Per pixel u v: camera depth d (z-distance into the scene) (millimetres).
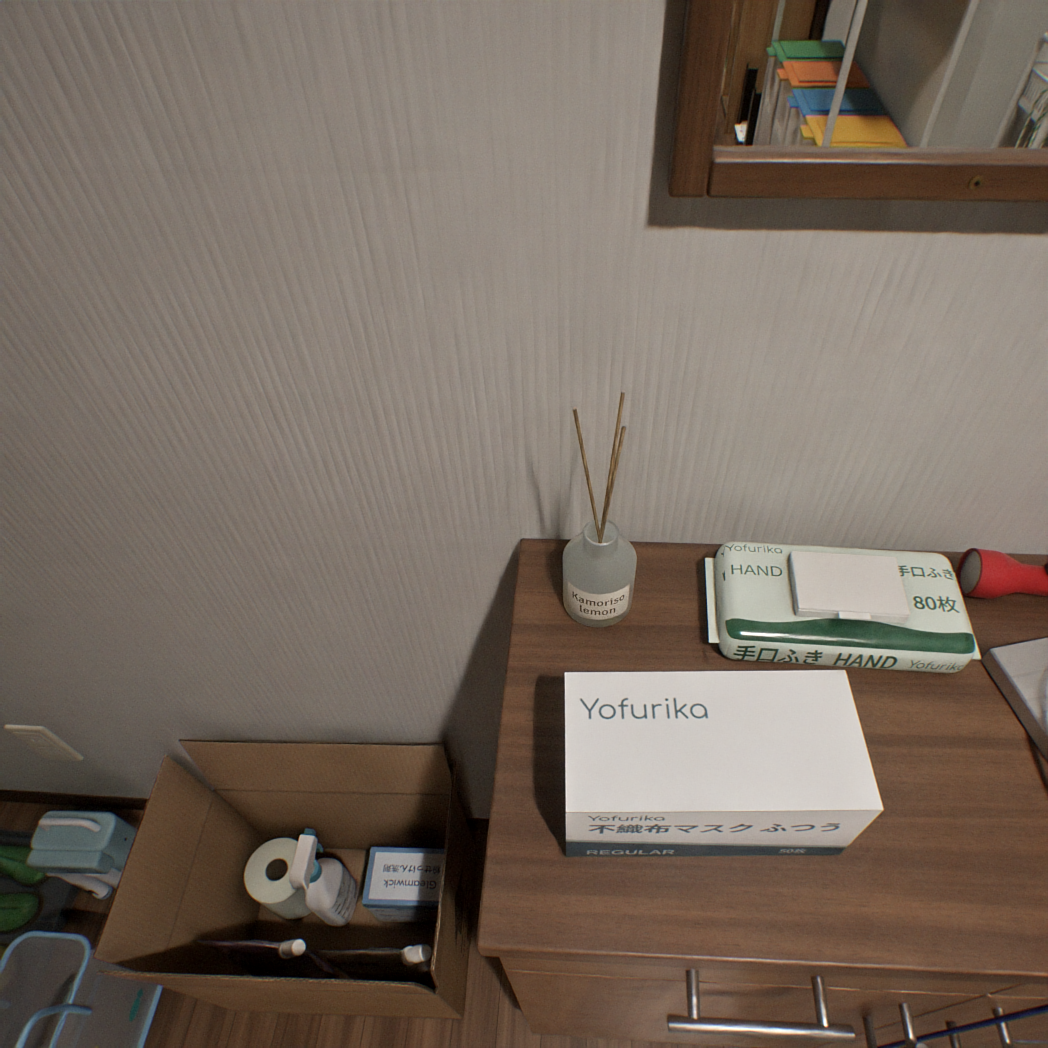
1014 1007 611
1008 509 616
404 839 1287
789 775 432
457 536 689
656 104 387
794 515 639
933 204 420
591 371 530
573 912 469
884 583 562
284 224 452
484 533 683
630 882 479
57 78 391
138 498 670
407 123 401
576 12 356
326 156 418
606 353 517
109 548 734
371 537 697
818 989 528
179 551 732
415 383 547
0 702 1051
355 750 1015
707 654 587
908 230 433
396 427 584
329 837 1289
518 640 599
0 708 1069
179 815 1025
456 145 409
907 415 544
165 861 988
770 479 606
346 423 583
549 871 485
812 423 556
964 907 464
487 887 479
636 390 541
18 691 1018
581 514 654
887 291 465
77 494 670
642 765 438
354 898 1268
